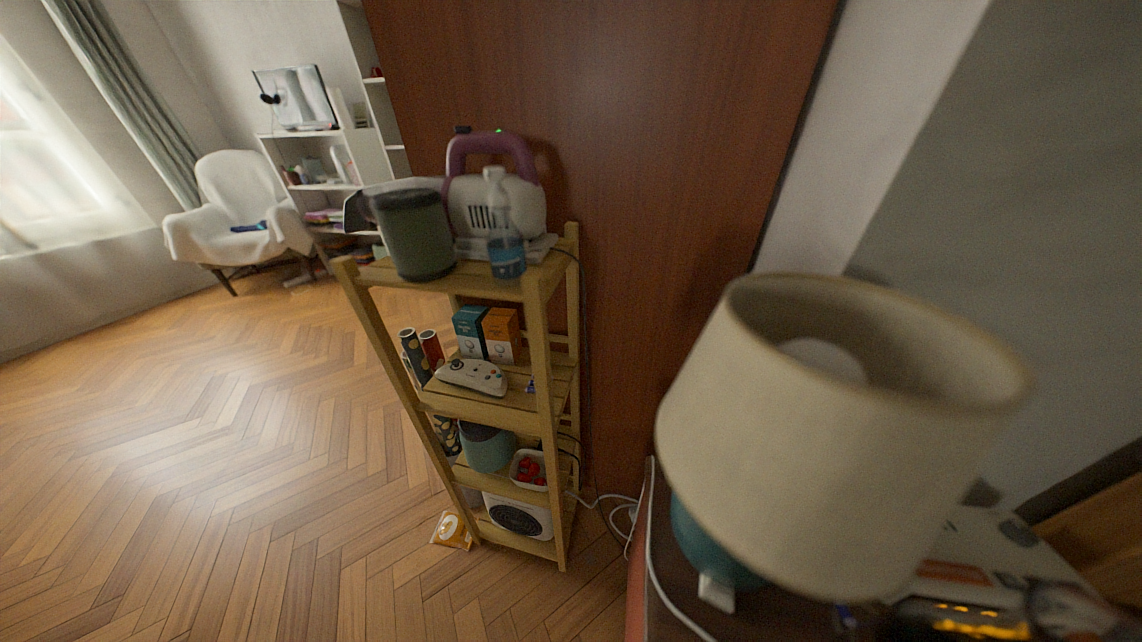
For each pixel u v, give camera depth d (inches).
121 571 31.92
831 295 9.39
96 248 73.52
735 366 7.18
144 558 32.85
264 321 74.79
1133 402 10.23
